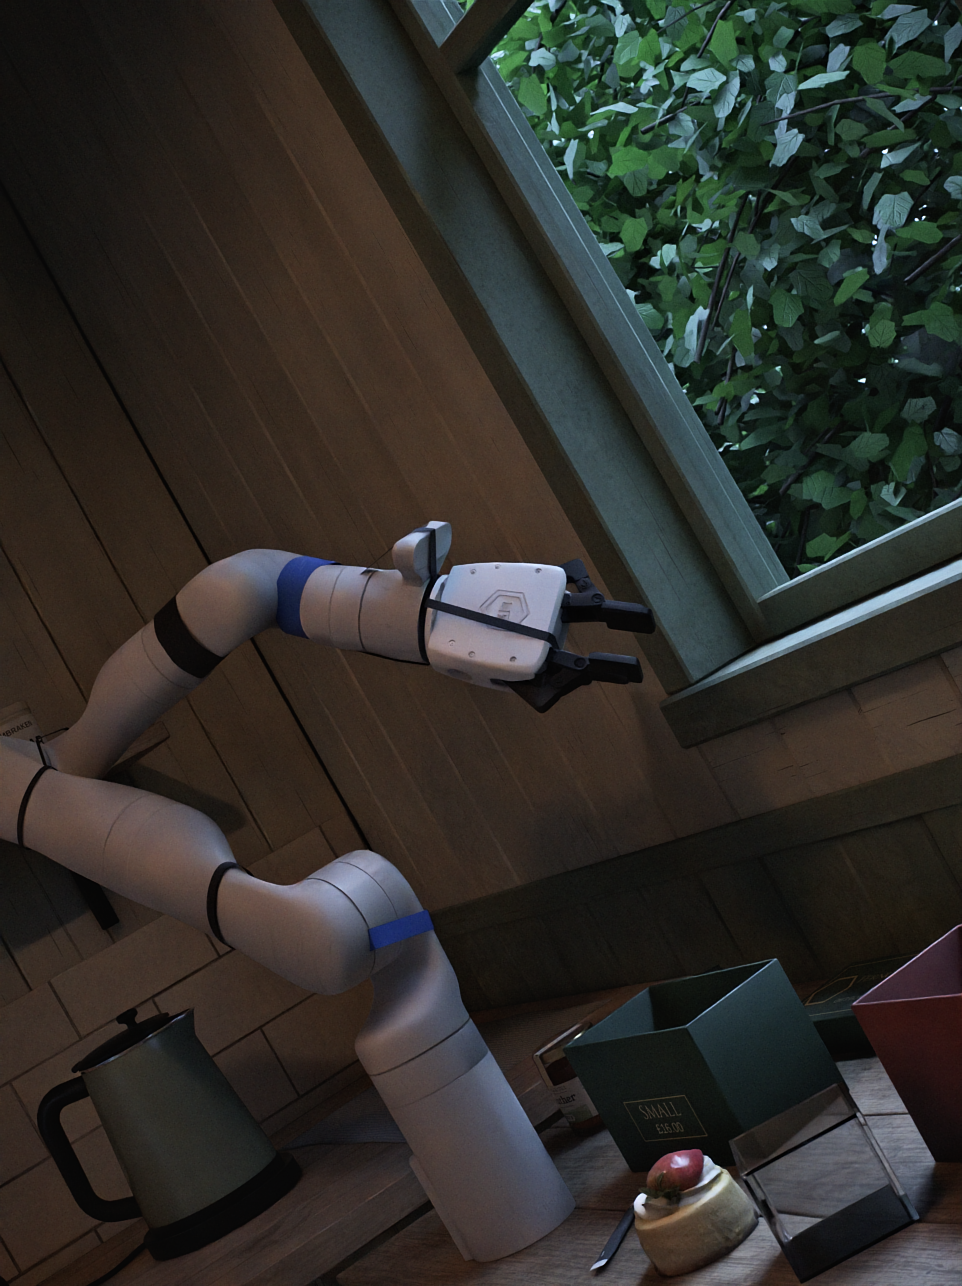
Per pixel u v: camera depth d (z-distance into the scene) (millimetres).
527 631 1509
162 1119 1916
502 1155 1448
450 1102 1445
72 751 1731
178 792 2378
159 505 2458
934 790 1500
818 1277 1087
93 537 2412
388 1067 1452
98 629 2386
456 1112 1445
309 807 2443
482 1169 1444
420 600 1537
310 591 1569
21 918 2260
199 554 2464
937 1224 1068
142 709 1652
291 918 1445
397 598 1543
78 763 1727
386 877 1475
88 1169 2209
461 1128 1445
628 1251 1311
